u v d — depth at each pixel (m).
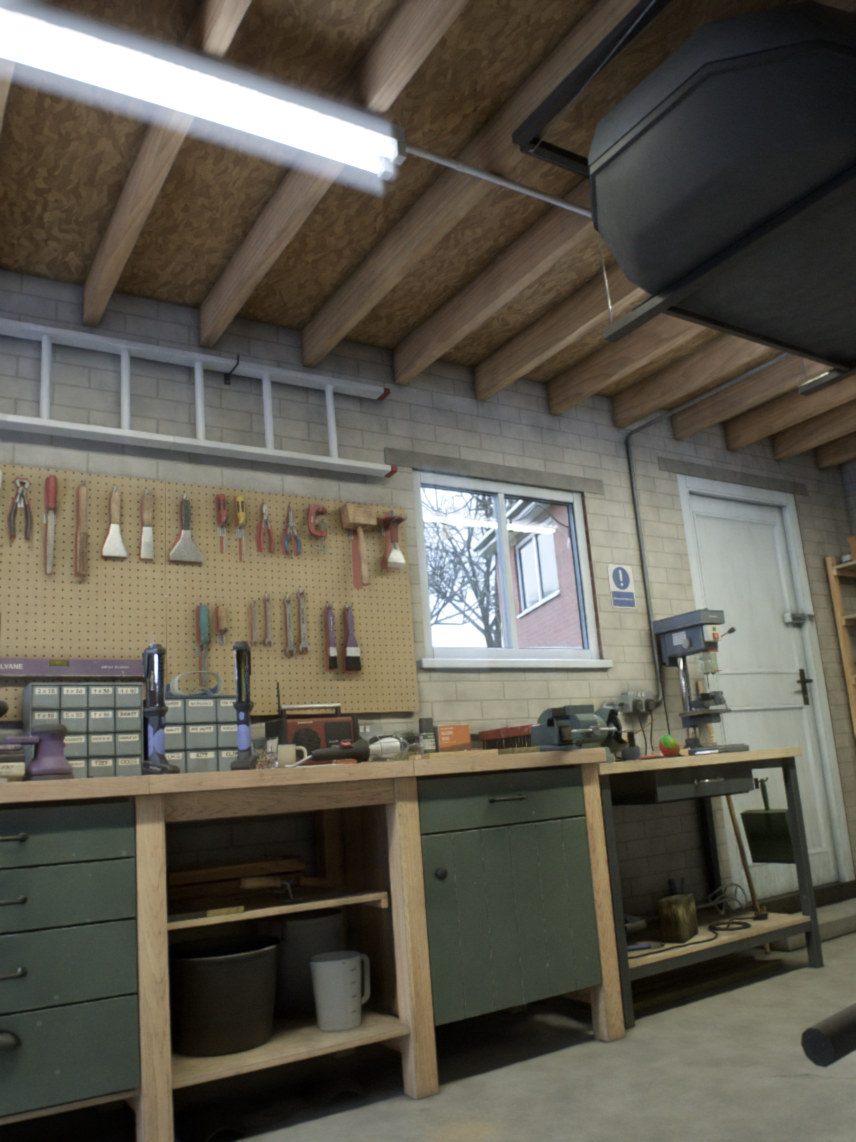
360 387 3.355
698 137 1.653
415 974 2.386
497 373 3.632
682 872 3.774
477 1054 2.660
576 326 3.221
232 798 2.243
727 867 3.924
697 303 2.122
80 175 2.414
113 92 2.130
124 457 2.891
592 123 2.375
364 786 2.445
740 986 3.182
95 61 1.794
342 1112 2.254
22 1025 1.872
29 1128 2.246
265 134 2.004
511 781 2.698
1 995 1.865
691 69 1.618
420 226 2.621
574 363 3.822
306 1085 2.402
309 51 2.062
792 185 1.690
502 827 2.644
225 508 2.977
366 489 3.363
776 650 4.537
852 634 4.836
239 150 2.376
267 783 2.260
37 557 2.651
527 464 3.829
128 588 2.777
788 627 4.633
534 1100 2.239
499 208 2.720
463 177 2.430
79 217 2.593
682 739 3.952
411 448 3.519
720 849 3.926
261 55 2.061
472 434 3.703
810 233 1.856
